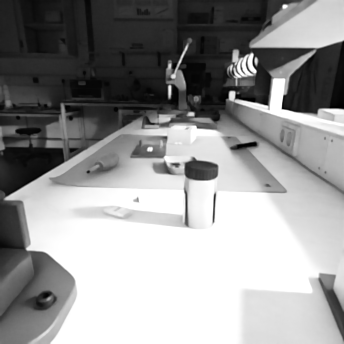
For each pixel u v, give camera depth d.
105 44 4.062
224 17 3.854
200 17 3.647
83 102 3.585
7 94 3.903
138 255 0.315
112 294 0.255
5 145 4.648
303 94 4.100
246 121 1.383
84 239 0.346
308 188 0.536
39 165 3.953
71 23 3.899
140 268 0.292
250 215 0.418
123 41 4.037
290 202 0.469
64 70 4.209
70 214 0.413
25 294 0.234
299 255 0.319
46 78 4.188
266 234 0.364
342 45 3.906
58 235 0.354
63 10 3.647
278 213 0.426
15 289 0.221
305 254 0.322
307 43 0.909
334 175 0.545
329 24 0.641
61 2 3.617
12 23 3.733
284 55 1.014
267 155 0.797
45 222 0.388
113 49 3.818
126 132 1.168
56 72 4.224
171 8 3.867
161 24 3.941
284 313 0.236
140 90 4.251
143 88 4.239
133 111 3.637
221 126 1.390
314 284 0.272
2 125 4.461
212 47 3.780
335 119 0.847
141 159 0.726
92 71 3.903
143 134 1.124
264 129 1.053
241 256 0.316
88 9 3.654
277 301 0.250
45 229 0.369
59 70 4.212
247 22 3.625
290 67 1.026
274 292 0.261
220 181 0.563
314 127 0.642
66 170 0.629
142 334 0.214
